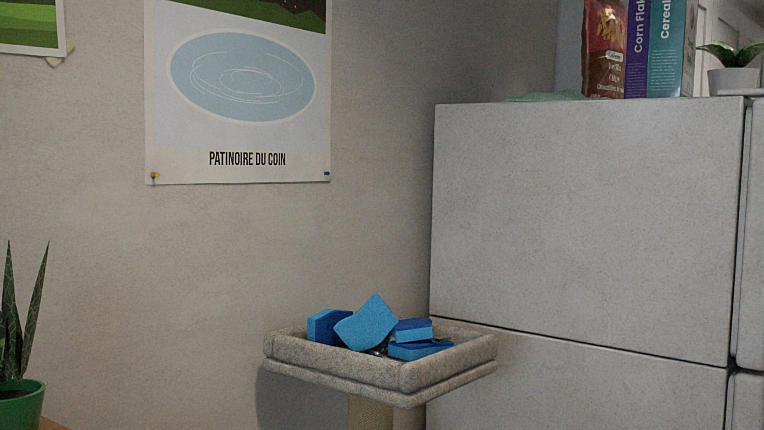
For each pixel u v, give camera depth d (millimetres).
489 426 1594
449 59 1756
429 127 1709
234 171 1243
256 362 1320
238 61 1234
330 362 1179
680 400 1345
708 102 1288
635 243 1379
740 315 1277
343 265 1495
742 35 2728
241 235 1270
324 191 1433
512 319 1546
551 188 1477
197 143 1178
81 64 1014
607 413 1431
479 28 1857
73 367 1037
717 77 1770
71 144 1011
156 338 1145
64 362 1025
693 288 1320
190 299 1192
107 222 1063
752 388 1270
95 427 1071
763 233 1246
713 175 1289
